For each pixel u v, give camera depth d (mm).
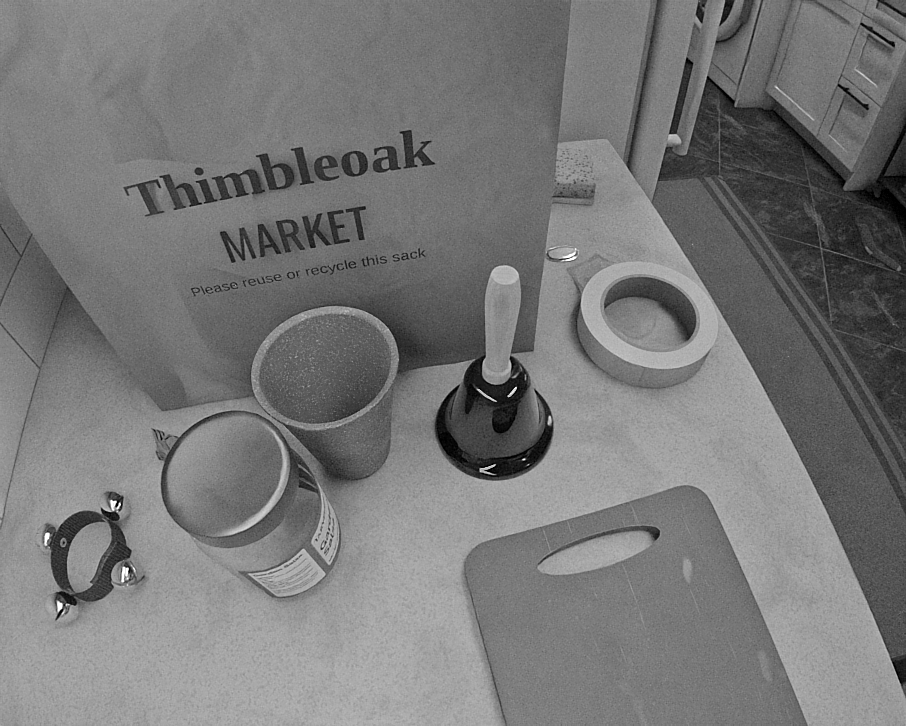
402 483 376
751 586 320
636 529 347
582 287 484
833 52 1904
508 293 282
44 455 387
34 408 416
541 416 388
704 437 389
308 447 326
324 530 298
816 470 1307
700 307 433
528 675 288
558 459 384
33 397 423
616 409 407
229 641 308
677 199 1998
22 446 392
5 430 377
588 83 611
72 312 485
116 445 394
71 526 340
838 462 1316
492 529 354
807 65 2081
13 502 361
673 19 557
